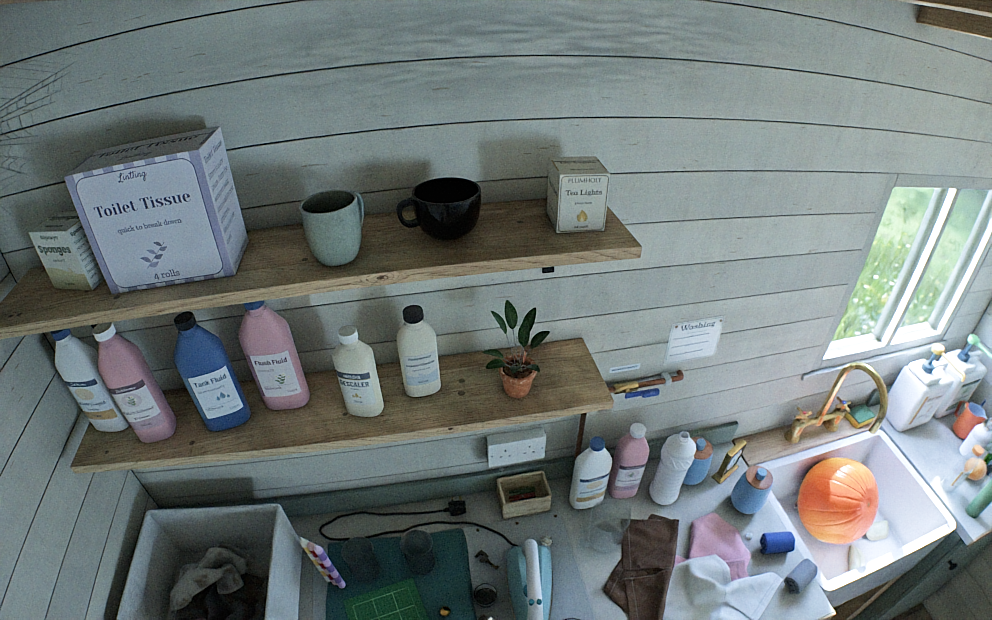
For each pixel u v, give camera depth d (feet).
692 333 4.048
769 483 4.155
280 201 2.718
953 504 4.318
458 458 4.353
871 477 4.598
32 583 2.218
